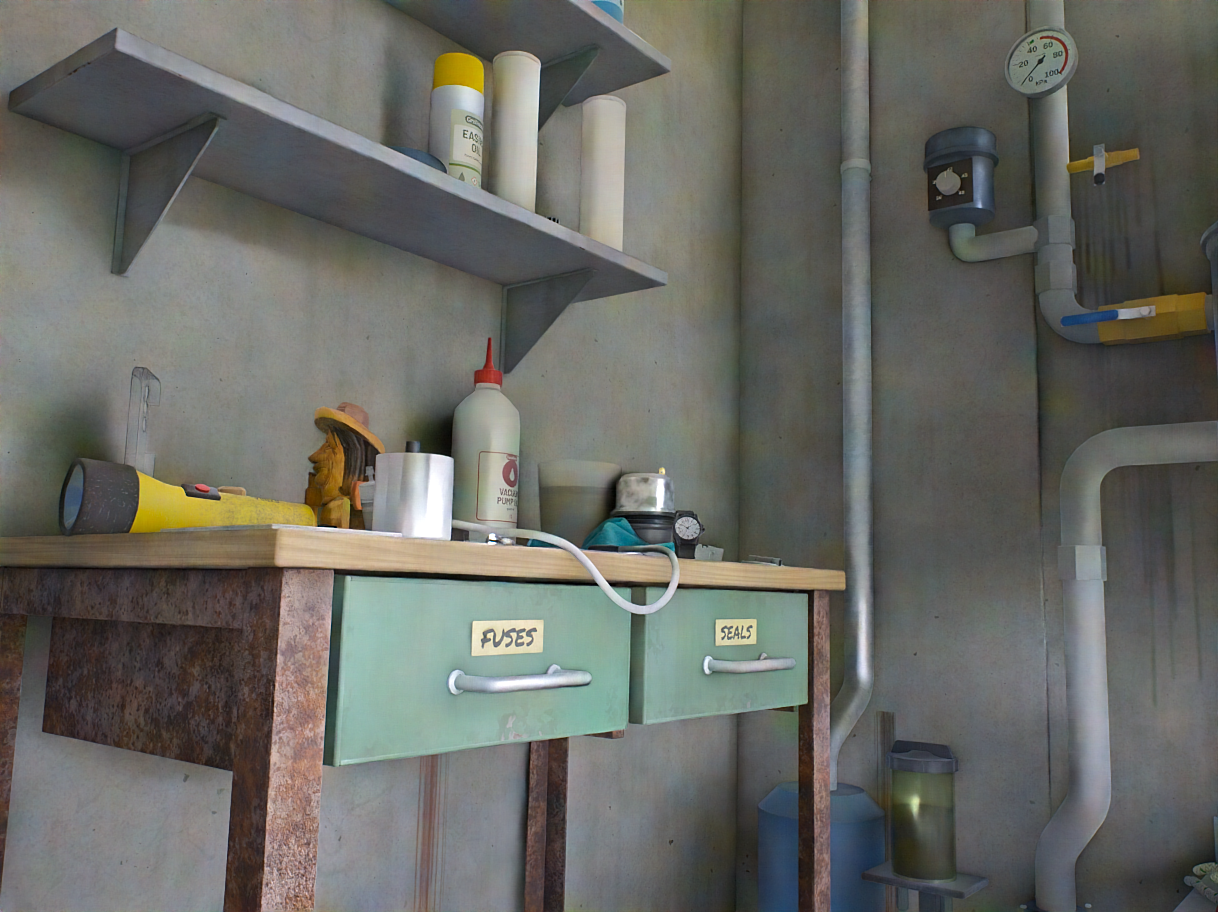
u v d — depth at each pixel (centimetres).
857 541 175.6
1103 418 162.2
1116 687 156.5
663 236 185.5
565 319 162.7
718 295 199.0
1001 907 162.6
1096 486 137.3
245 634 68.7
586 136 151.4
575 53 148.7
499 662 82.4
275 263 121.7
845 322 181.9
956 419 176.2
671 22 192.0
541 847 148.1
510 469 132.7
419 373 138.2
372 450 104.7
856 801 155.7
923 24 188.6
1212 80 158.5
